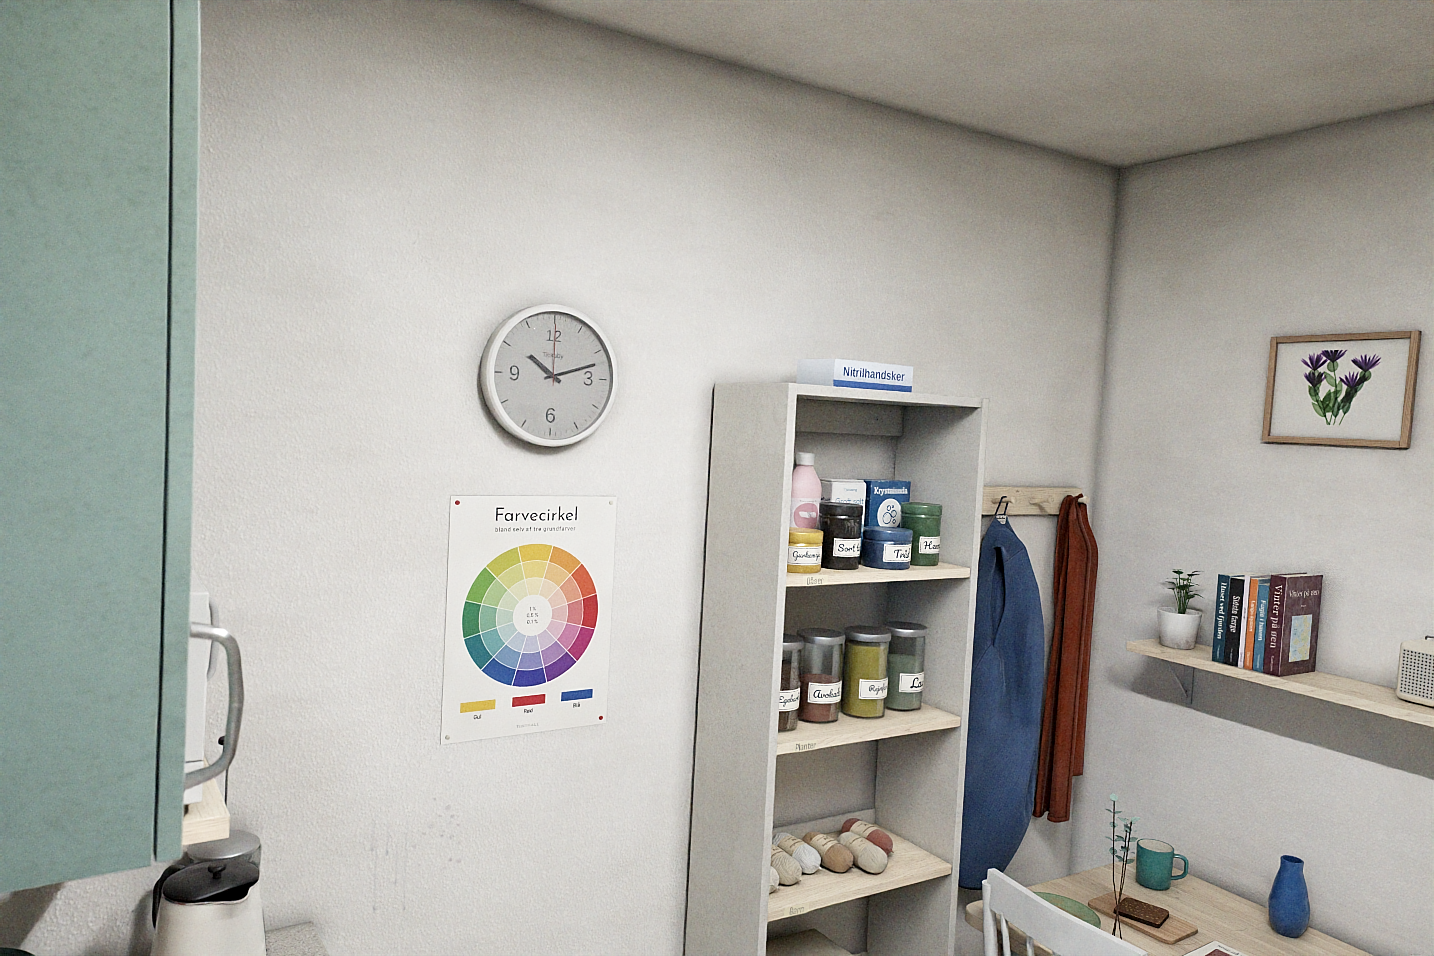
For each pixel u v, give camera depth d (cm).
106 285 76.5
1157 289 266.8
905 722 215.5
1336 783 229.4
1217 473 252.5
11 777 75.8
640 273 202.4
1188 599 258.5
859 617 239.8
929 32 188.4
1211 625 253.4
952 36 189.8
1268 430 240.8
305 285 169.8
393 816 184.5
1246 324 247.1
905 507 220.2
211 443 164.2
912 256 239.9
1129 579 272.4
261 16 163.6
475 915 194.4
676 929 218.9
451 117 180.5
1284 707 238.7
